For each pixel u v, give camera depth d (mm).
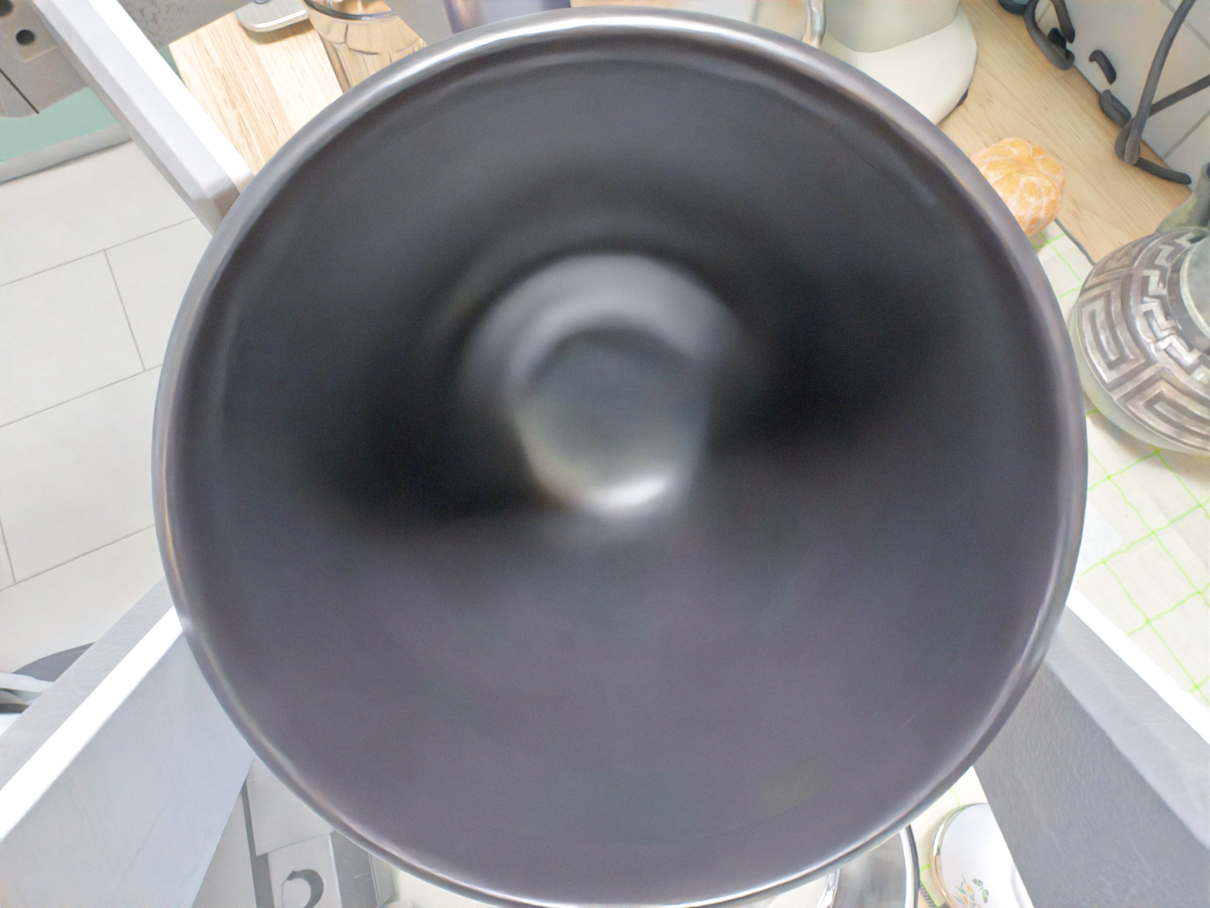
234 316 73
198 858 79
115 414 1444
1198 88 496
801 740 94
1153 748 65
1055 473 72
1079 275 540
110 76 111
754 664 115
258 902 1011
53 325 1506
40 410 1442
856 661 98
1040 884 77
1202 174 463
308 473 101
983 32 622
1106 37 579
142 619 76
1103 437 494
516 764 98
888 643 95
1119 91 587
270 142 555
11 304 1519
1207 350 421
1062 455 71
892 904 263
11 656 1283
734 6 402
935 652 86
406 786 85
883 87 66
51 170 1637
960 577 87
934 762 77
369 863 1037
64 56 139
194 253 1577
